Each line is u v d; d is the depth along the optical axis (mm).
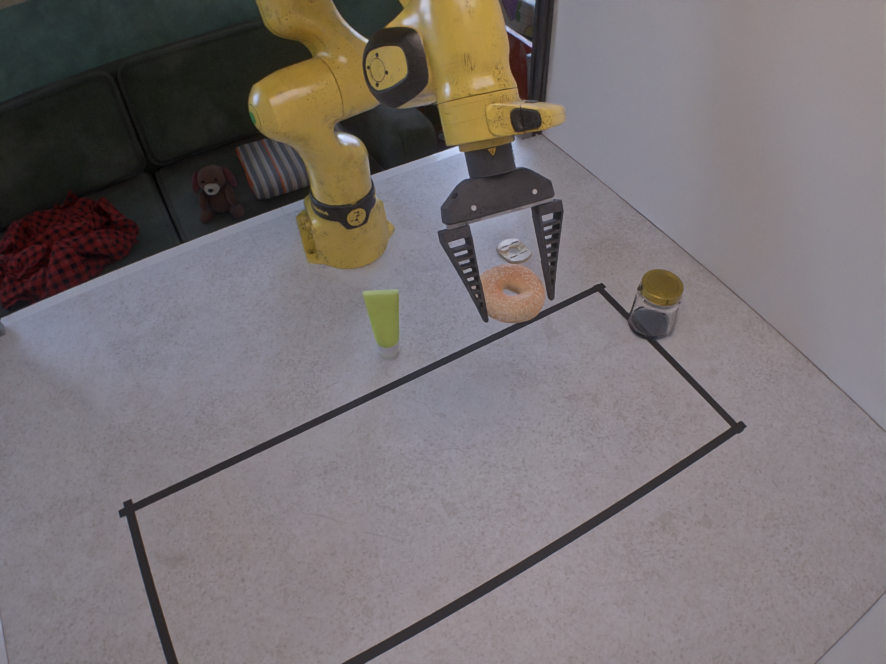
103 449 902
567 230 1230
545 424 936
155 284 1137
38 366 1008
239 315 1083
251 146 1935
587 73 1226
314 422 939
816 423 929
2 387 977
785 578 770
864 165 781
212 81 1897
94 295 1120
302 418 943
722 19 885
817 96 801
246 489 864
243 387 981
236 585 772
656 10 993
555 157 1399
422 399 967
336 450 907
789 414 941
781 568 779
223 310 1092
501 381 989
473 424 937
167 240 1741
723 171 1022
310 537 818
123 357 1021
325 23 868
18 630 715
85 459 890
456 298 1108
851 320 903
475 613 753
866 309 870
